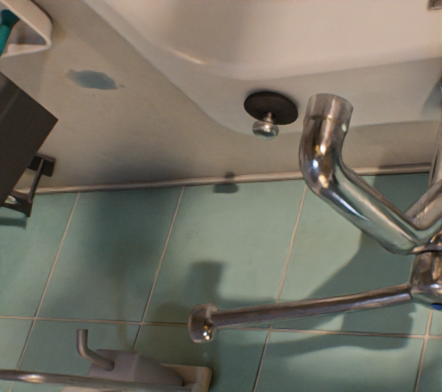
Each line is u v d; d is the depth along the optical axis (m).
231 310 0.729
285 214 0.934
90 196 1.101
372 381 0.801
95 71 0.865
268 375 0.859
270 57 0.778
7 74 0.911
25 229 1.136
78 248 1.072
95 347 0.989
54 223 1.113
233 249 0.949
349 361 0.822
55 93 0.922
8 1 0.760
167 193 1.036
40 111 0.073
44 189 1.141
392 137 0.839
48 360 1.017
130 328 0.975
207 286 0.945
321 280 0.875
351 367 0.818
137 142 0.973
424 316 0.803
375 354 0.811
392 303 0.673
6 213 1.170
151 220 1.030
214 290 0.938
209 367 0.898
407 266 0.834
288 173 0.947
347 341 0.832
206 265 0.959
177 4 0.782
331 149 0.538
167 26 0.778
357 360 0.818
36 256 1.103
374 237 0.593
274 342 0.872
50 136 1.012
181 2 0.784
